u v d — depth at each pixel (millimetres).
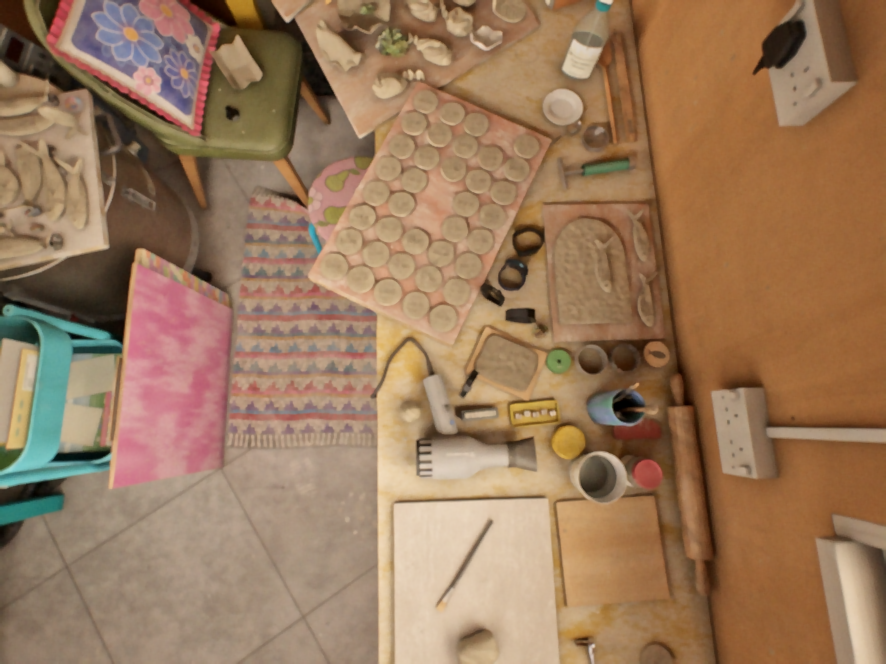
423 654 866
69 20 1109
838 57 585
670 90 1014
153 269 1329
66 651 1517
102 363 1293
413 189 1039
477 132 1073
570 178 1084
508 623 881
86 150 1134
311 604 1566
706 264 898
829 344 628
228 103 1412
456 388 979
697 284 929
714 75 861
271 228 1824
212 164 1877
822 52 588
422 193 1044
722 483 864
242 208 1843
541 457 956
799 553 687
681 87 971
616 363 1000
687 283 965
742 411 753
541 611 887
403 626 874
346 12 1144
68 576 1561
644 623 899
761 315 754
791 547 702
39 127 1129
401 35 1082
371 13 1141
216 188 1857
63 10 1104
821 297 639
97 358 1295
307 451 1665
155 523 1602
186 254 1598
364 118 1089
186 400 1443
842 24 595
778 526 727
